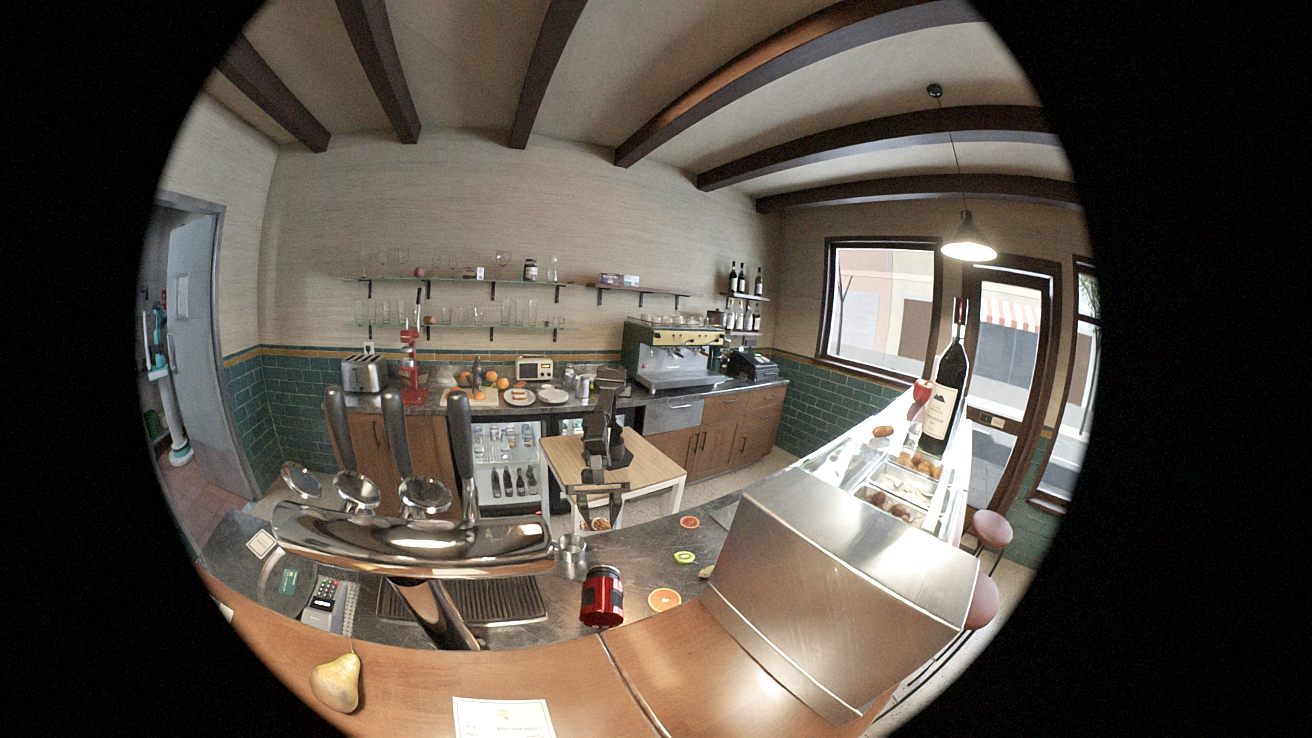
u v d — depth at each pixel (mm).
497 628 364
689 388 2172
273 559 200
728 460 2379
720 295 2741
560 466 1081
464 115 1463
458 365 1901
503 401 1622
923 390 568
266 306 1134
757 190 2541
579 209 2088
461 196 1733
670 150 2030
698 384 2100
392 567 192
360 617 241
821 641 147
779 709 109
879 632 95
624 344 2305
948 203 1181
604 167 2104
